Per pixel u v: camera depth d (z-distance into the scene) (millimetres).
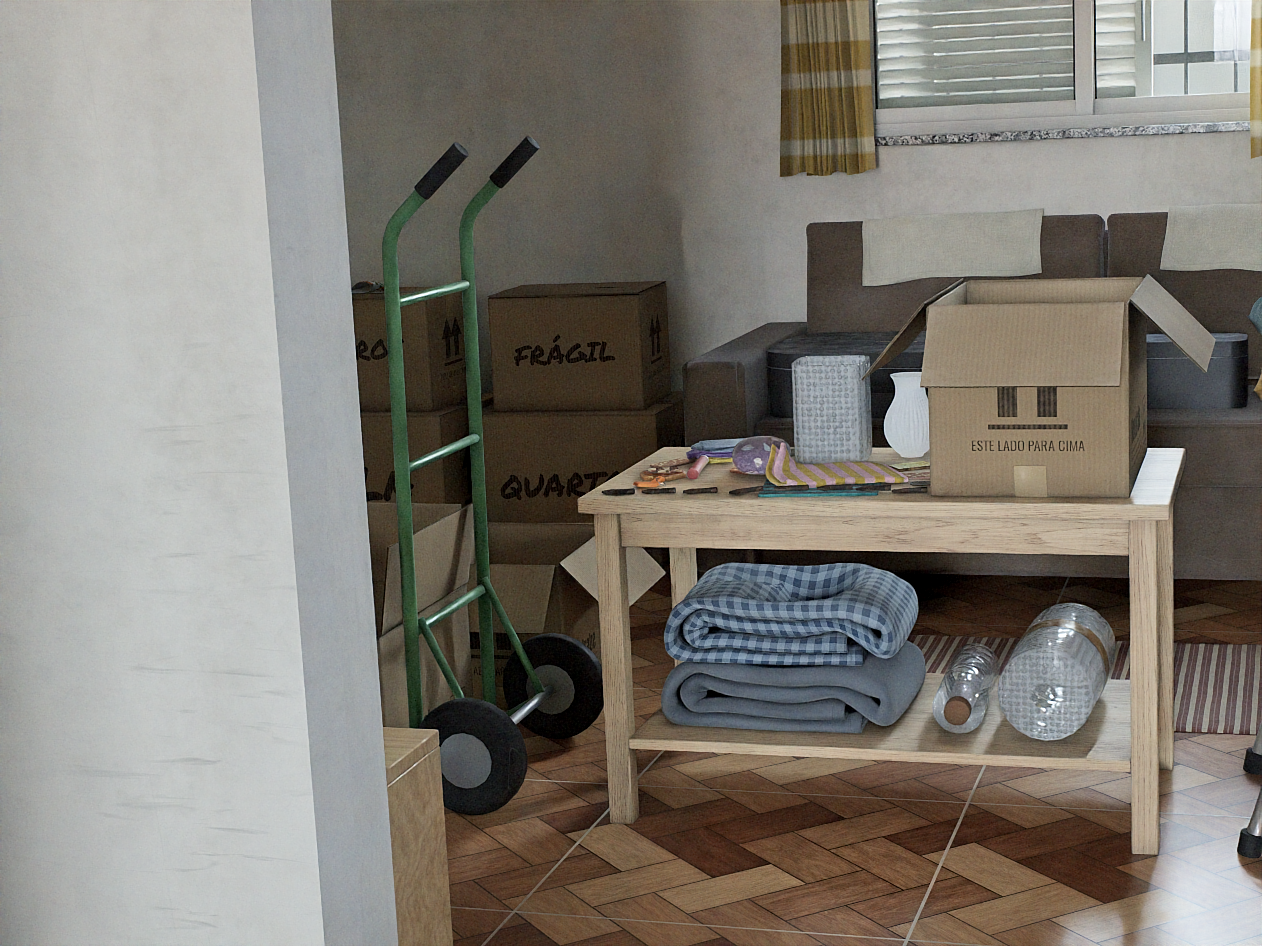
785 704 3445
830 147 5267
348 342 1874
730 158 5537
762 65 5467
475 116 5724
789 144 5361
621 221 5656
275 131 1738
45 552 1847
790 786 3614
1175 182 5216
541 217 5720
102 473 1815
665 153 5586
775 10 5431
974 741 3331
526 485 5385
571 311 5321
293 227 1770
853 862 3245
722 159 5543
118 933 1897
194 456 1786
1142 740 3186
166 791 1854
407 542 3540
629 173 5625
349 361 1876
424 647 3750
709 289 5618
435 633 3798
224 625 1807
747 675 3439
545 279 5749
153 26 1725
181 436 1786
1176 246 5010
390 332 3477
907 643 3615
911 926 2986
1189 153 5194
